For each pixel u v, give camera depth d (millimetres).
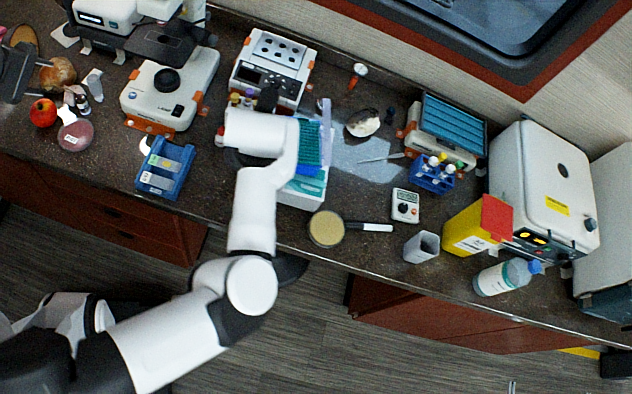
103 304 921
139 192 770
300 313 1683
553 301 1034
